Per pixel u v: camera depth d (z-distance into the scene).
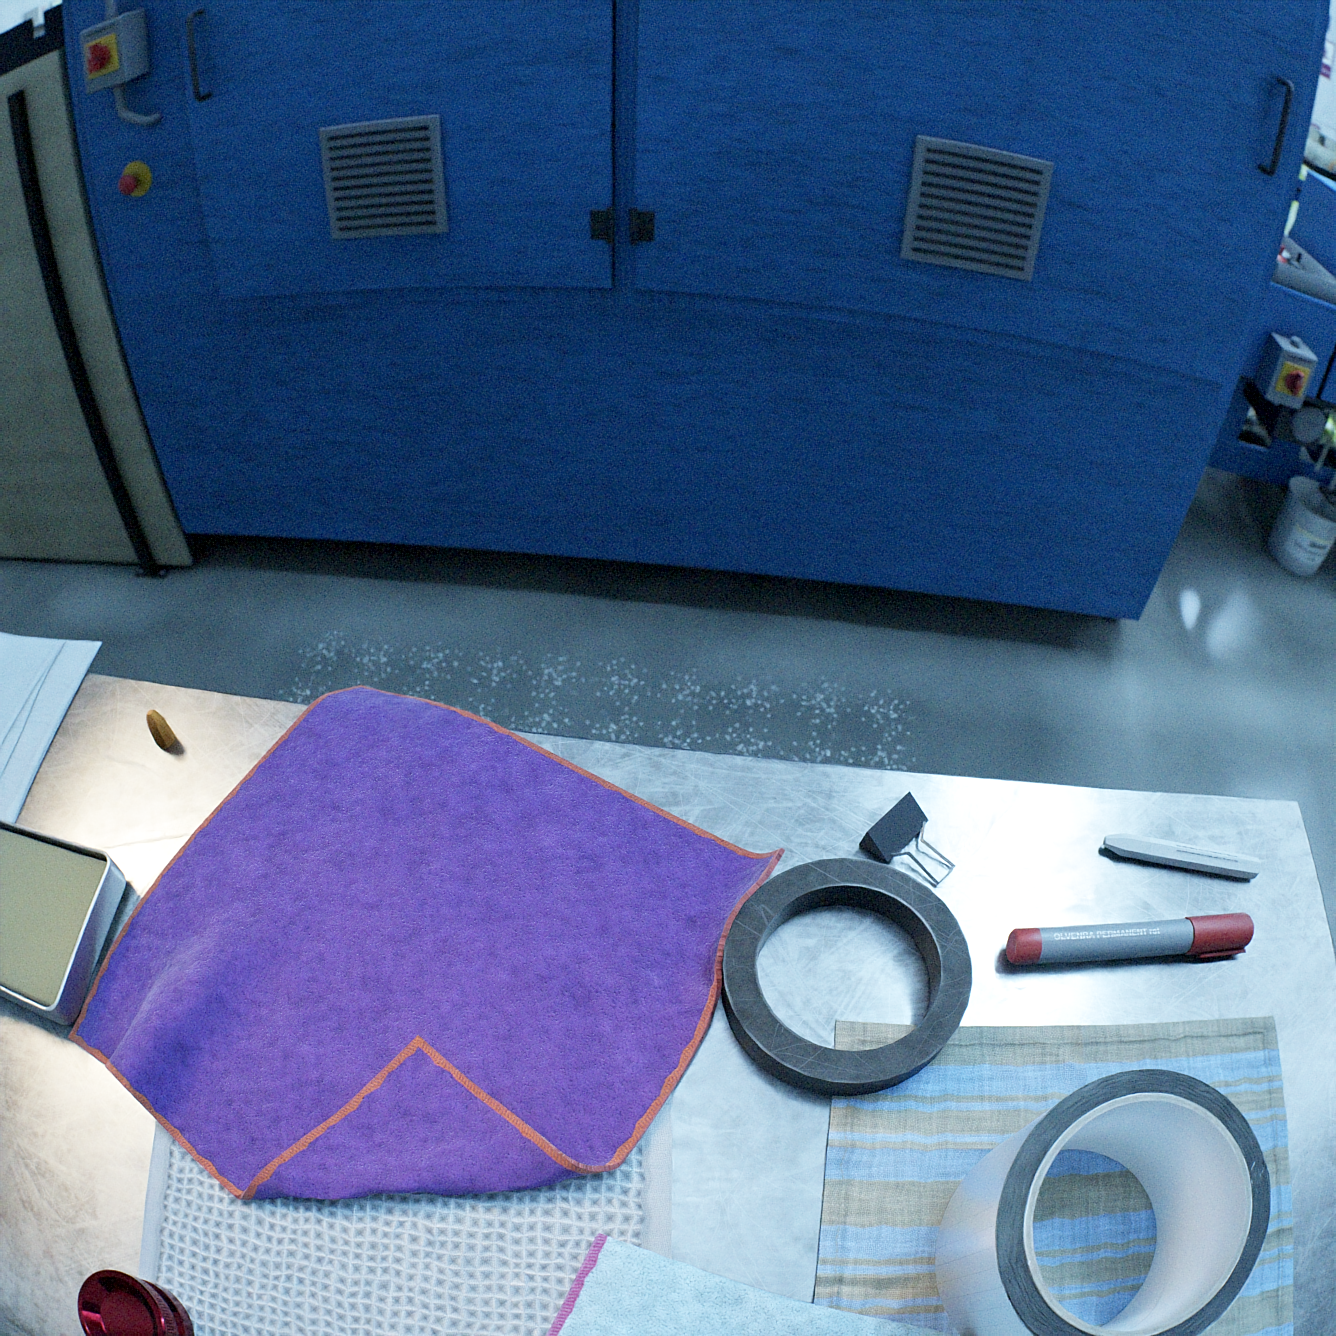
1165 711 1.671
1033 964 0.375
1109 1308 0.262
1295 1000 0.352
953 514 1.554
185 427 1.562
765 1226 0.299
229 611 1.779
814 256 1.217
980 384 1.355
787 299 1.276
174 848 0.397
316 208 1.201
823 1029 0.357
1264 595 1.934
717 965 0.359
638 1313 0.266
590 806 0.425
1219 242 1.062
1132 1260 0.276
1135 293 1.164
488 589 1.834
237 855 0.395
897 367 1.357
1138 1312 0.243
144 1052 0.304
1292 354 1.418
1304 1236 0.268
